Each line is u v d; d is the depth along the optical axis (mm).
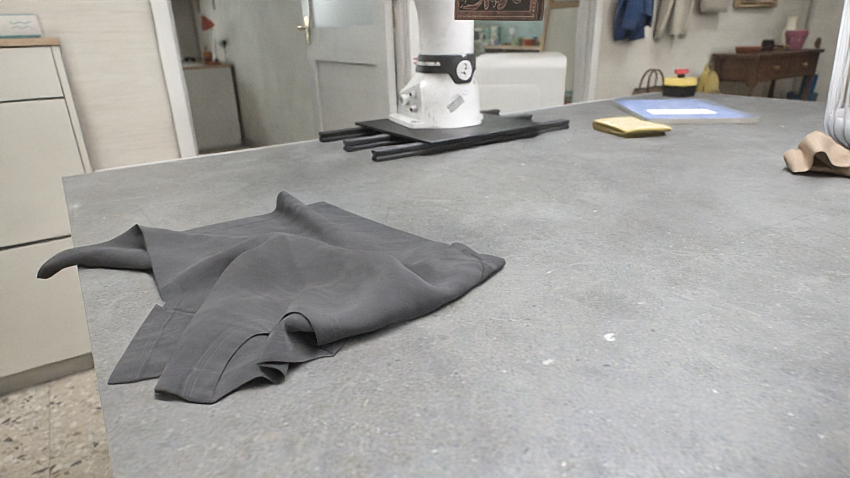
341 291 436
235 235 596
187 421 314
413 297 413
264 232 602
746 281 465
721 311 418
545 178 796
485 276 473
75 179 861
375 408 321
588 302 437
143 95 1785
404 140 1070
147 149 1841
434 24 1010
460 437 296
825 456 277
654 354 366
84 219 669
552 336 390
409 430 302
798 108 1362
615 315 416
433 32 1017
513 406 319
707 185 741
